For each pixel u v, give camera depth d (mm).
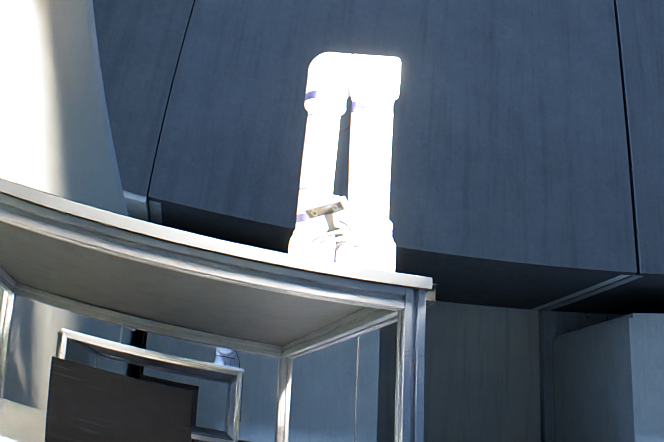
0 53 2118
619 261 12128
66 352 3846
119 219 1205
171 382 5453
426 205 11098
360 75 2103
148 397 1264
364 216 1826
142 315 2283
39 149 2889
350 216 1784
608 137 13543
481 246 11133
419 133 11755
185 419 1281
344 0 12466
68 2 3024
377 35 12404
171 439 1235
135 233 1218
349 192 2121
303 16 11897
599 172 13001
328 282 1378
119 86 9629
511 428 13119
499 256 11175
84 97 3834
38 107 2780
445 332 13771
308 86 2087
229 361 4606
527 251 11451
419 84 12271
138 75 9882
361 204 1873
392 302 1422
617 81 14425
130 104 9582
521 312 14788
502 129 12556
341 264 1404
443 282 12559
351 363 9860
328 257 1831
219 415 8432
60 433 1097
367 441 9228
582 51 14425
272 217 9801
